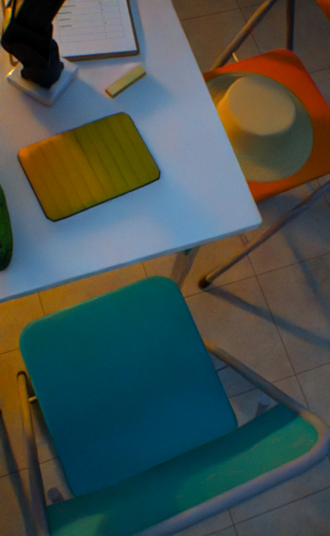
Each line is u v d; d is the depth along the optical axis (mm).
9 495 1506
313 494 1585
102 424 1161
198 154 1024
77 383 1180
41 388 1168
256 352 1688
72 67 1026
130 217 975
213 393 1202
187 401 1192
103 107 1033
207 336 1687
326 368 1695
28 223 953
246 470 869
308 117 1426
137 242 963
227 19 2039
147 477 934
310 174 1380
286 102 1334
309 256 1797
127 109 1037
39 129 1007
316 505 1577
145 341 1220
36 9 841
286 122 1316
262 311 1728
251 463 883
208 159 1023
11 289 917
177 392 1196
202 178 1011
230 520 1543
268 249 1790
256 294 1742
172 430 1172
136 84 1055
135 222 973
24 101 1021
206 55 1984
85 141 1002
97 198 973
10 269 927
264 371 1673
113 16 1089
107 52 1064
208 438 1174
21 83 1005
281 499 1572
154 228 973
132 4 1107
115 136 1012
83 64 1056
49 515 891
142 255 957
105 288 1700
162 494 877
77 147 998
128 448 1153
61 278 931
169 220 980
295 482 1589
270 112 1321
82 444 1146
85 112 1026
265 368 1676
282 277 1767
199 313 1706
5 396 1579
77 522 859
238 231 995
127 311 1235
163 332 1230
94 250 951
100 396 1177
